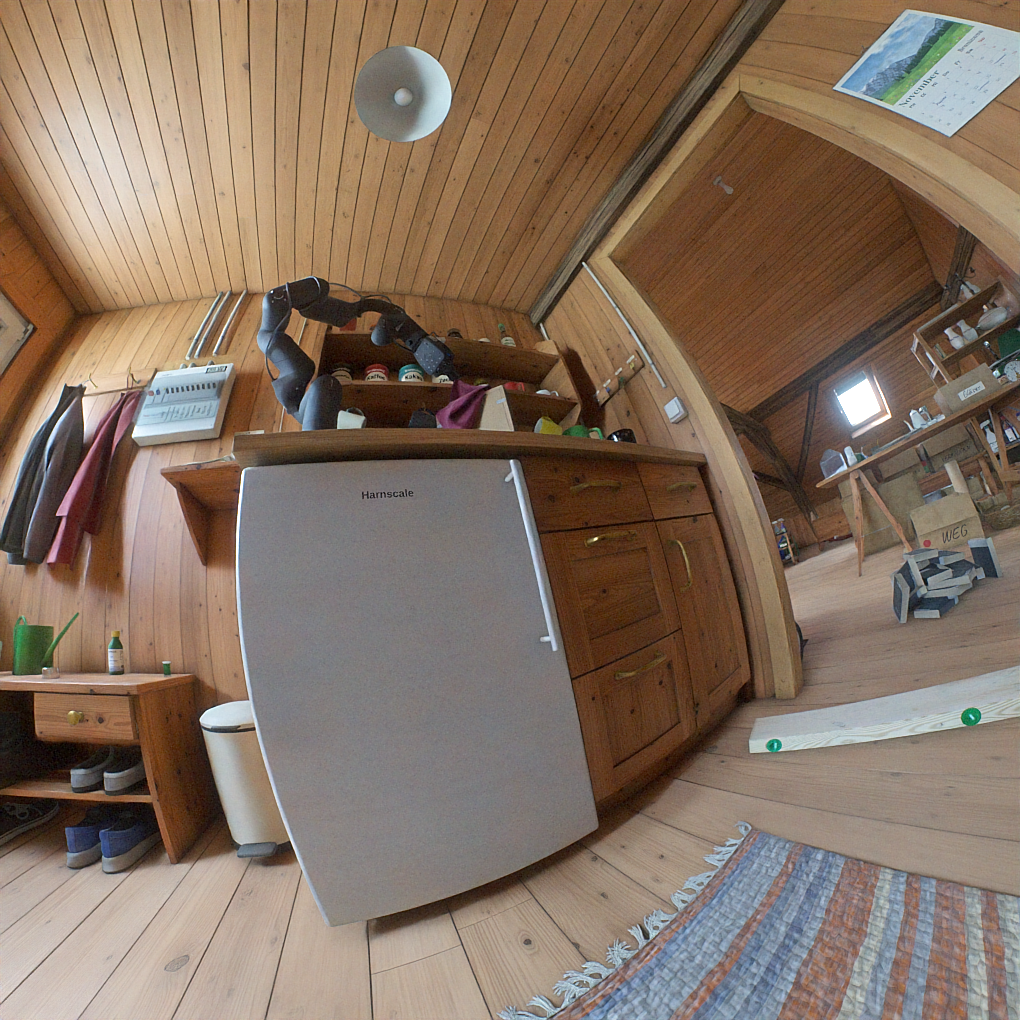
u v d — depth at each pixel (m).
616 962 0.145
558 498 0.679
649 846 0.354
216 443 0.872
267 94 0.356
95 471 0.551
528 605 0.550
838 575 1.643
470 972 0.157
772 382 3.189
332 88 0.423
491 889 0.323
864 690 0.442
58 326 0.501
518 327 1.774
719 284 2.457
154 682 0.415
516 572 0.564
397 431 0.552
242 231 0.802
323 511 0.466
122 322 0.739
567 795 0.434
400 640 0.447
